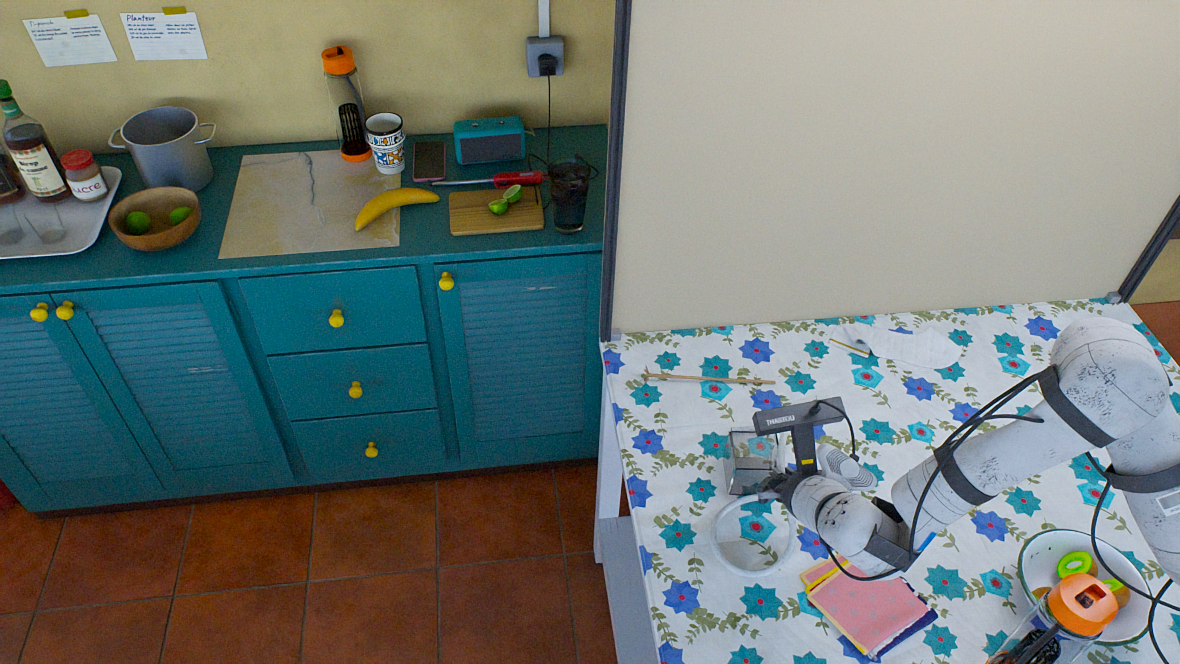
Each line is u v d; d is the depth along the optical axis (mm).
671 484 1437
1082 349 820
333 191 1901
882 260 1618
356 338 1915
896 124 1397
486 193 1884
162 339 1852
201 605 2134
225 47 1852
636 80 1284
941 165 1469
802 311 1694
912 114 1386
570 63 1983
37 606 2129
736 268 1589
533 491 2379
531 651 2063
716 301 1646
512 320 1944
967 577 1325
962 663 1231
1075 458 1485
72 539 2257
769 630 1261
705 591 1303
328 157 1991
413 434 2186
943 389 1591
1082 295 1758
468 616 2122
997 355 1653
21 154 1751
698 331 1688
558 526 2303
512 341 1997
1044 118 1423
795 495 1162
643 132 1351
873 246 1589
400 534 2280
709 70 1286
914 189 1501
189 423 2048
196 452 2133
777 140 1392
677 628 1262
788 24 1247
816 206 1503
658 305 1635
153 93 1906
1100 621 1008
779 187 1463
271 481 2286
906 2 1243
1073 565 1291
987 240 1612
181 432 2077
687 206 1469
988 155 1465
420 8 1845
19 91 1863
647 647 1831
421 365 2005
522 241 1791
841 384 1596
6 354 1822
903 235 1578
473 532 2287
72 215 1827
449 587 2175
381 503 2346
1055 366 854
